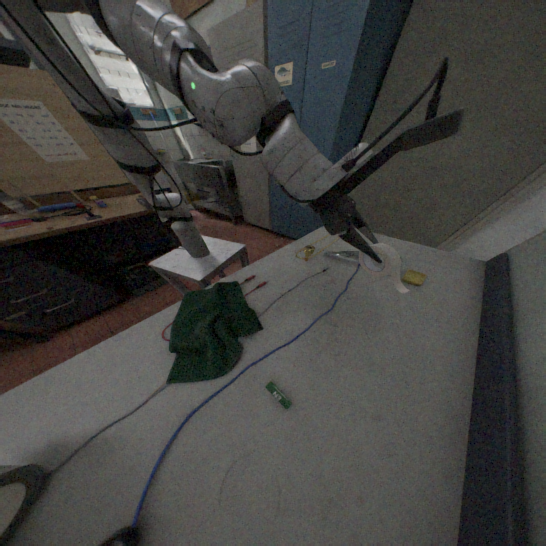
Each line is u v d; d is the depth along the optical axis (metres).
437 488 0.191
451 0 0.695
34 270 0.810
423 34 0.781
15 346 1.037
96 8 0.167
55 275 0.877
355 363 0.297
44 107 0.816
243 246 0.818
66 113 0.866
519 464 0.177
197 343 0.312
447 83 0.832
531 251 0.423
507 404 0.216
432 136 0.157
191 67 0.160
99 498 0.188
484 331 0.331
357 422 0.236
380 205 1.406
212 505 0.184
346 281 0.465
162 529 0.173
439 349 0.315
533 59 0.680
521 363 0.254
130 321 1.170
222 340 0.325
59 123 0.870
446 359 0.301
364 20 0.694
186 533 0.171
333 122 0.989
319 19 0.762
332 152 1.118
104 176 1.103
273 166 0.218
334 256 0.539
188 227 0.600
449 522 0.174
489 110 0.815
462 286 0.445
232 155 1.660
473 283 0.453
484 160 0.927
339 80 0.856
